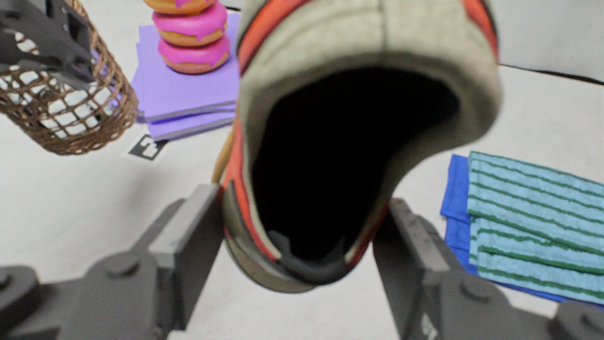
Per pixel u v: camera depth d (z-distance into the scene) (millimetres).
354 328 296
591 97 518
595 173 420
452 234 345
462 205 364
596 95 522
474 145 444
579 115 490
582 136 462
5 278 52
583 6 476
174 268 67
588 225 335
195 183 390
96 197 373
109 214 360
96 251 333
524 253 320
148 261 61
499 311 55
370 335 293
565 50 530
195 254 76
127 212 362
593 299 303
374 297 314
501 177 370
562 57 540
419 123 75
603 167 427
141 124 448
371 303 310
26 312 53
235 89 445
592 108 501
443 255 78
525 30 517
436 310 60
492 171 375
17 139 424
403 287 75
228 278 320
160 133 414
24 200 368
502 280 315
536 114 488
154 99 427
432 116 65
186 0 390
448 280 62
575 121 481
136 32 593
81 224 351
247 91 53
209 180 393
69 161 404
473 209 343
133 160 408
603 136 463
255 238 81
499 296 59
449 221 358
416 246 74
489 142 448
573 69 550
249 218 80
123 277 57
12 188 377
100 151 416
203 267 84
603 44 510
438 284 68
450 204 364
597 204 351
